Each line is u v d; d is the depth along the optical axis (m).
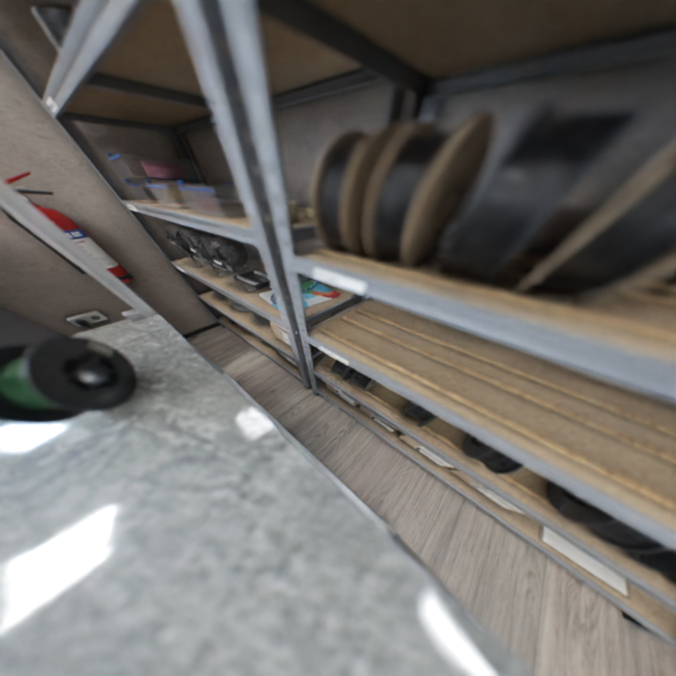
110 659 0.190
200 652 0.193
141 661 0.189
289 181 0.713
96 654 0.191
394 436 0.916
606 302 0.246
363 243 0.339
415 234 0.248
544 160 0.152
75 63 0.379
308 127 0.551
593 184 0.337
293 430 1.034
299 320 0.567
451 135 0.199
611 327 0.198
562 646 0.560
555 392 0.466
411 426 0.675
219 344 1.566
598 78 0.277
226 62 0.223
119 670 0.185
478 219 0.189
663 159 0.140
